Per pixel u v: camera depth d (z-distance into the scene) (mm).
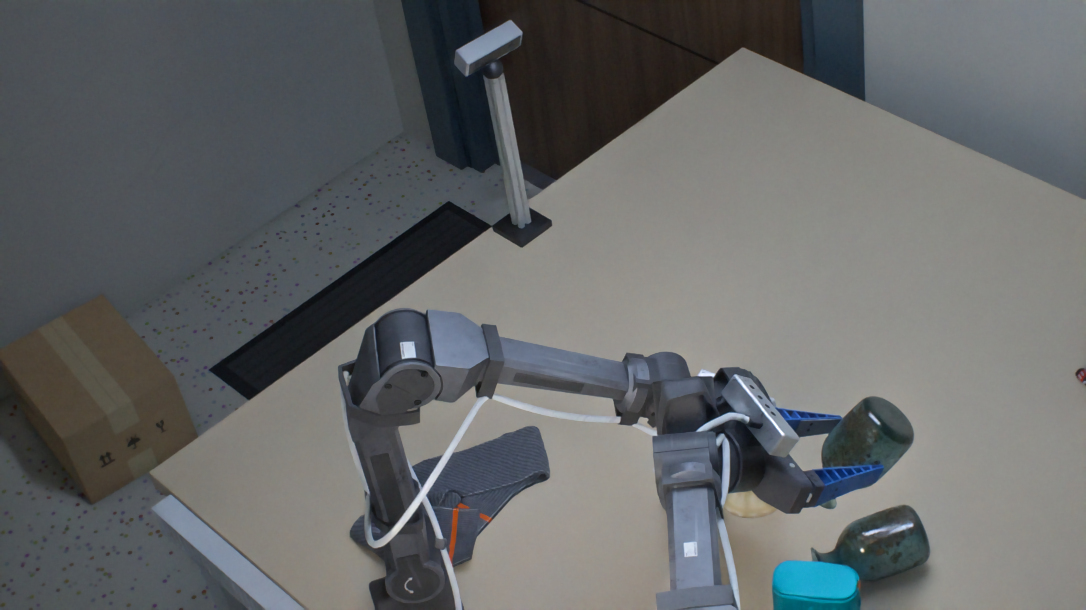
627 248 2407
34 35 3113
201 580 3002
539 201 2505
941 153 2468
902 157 2473
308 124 3659
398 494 1797
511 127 2343
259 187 3636
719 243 2390
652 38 3134
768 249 2368
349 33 3634
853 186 2441
